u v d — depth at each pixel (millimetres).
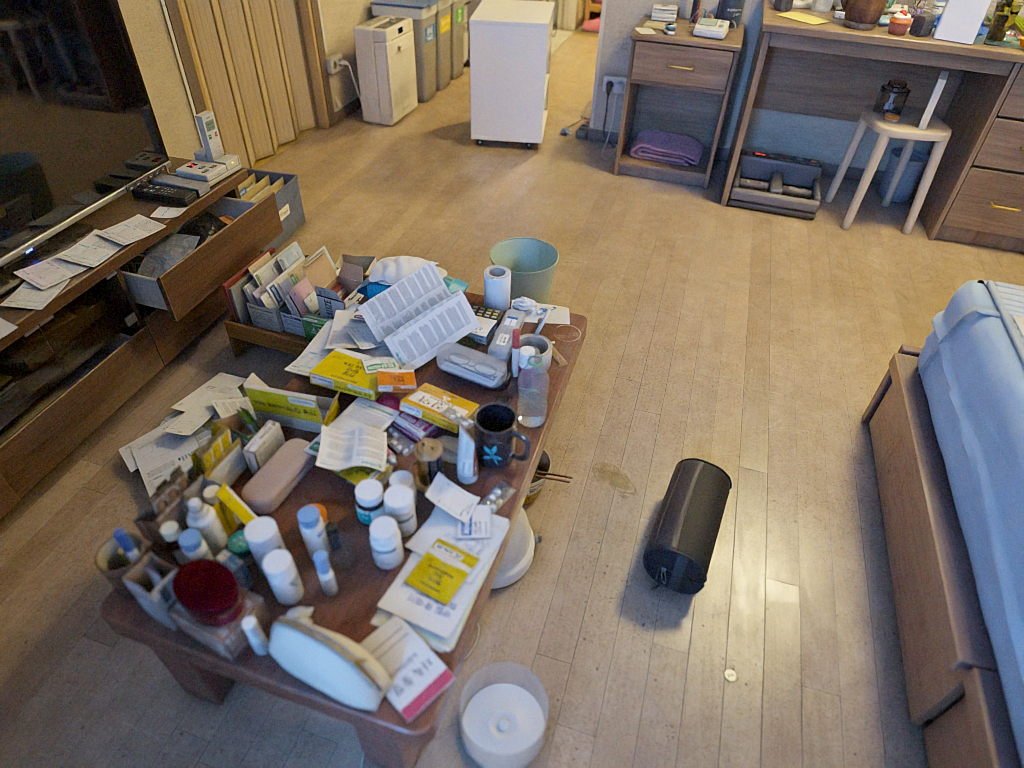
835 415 1831
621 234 2592
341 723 1182
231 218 2020
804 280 2368
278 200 2388
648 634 1328
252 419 1192
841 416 1829
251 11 2773
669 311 2197
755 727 1192
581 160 3138
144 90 1750
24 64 1419
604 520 1541
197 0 2449
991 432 1162
